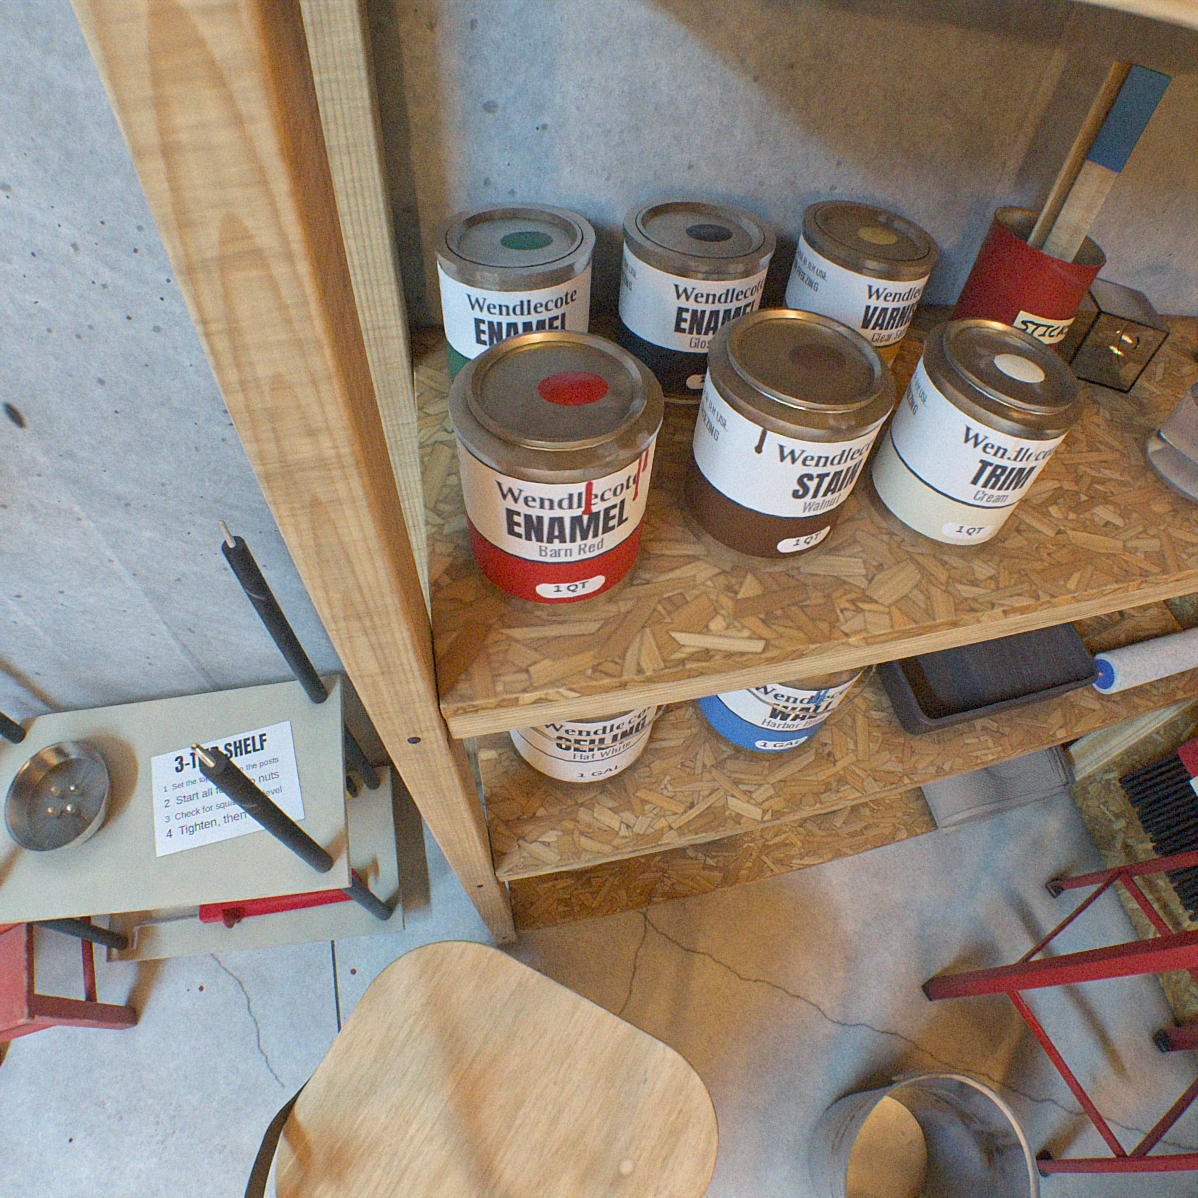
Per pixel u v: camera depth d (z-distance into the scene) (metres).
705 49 0.430
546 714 0.414
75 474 0.596
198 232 0.148
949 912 1.176
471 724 0.404
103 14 0.107
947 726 0.815
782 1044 1.040
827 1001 1.083
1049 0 0.424
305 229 0.157
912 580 0.443
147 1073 0.931
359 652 0.312
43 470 0.581
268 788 0.830
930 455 0.413
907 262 0.457
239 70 0.122
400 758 0.413
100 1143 0.864
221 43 0.117
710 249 0.449
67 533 0.651
